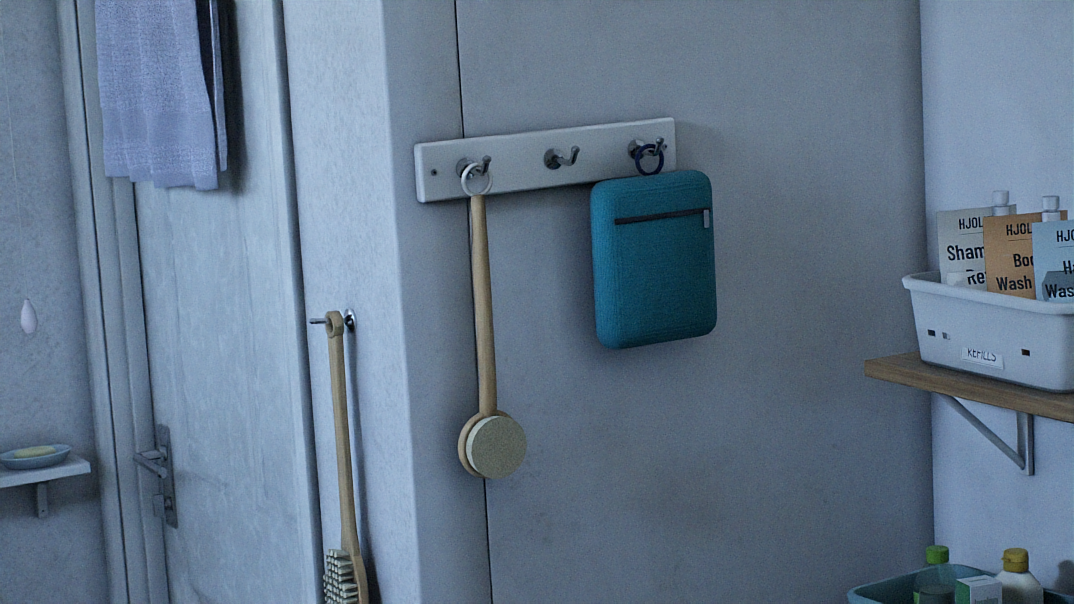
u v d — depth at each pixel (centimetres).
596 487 274.3
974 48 283.1
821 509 292.7
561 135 264.0
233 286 321.5
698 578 283.8
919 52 292.2
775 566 289.9
